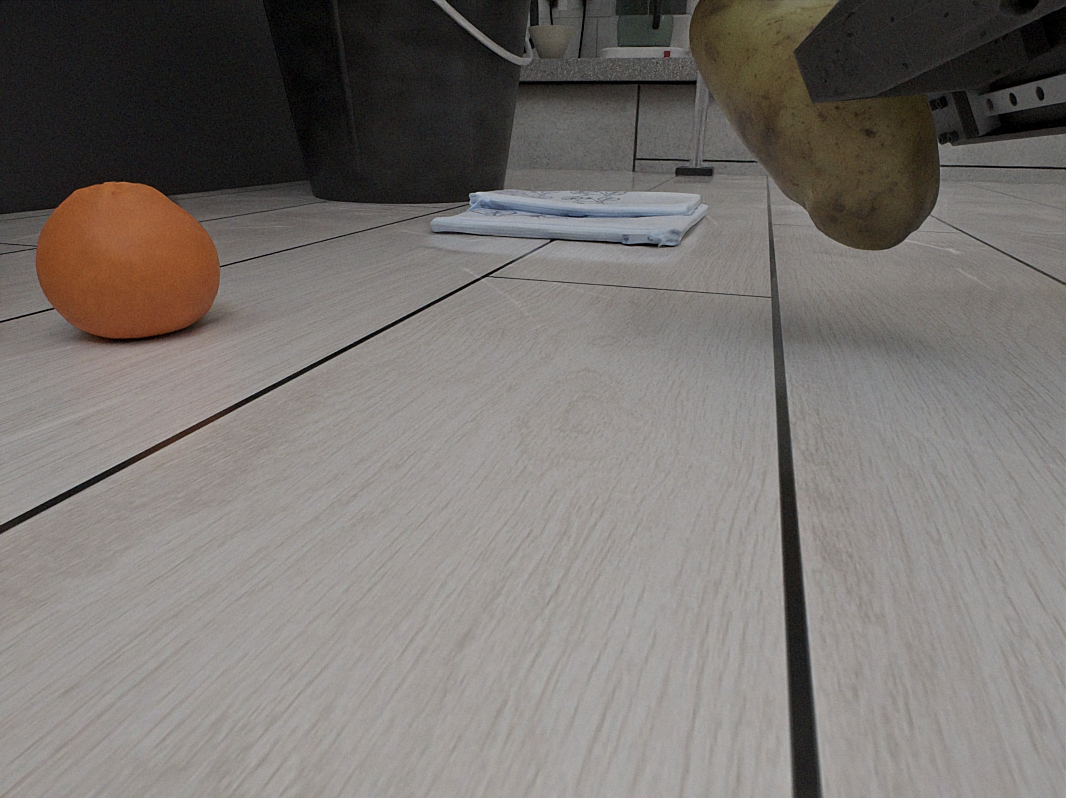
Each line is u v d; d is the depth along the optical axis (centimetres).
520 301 30.9
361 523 13.5
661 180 104.3
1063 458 16.6
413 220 57.0
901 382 21.5
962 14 15.3
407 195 68.5
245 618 10.9
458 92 65.5
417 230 51.5
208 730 8.9
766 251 44.3
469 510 14.0
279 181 90.8
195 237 24.6
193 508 14.0
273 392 20.1
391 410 18.9
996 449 17.0
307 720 9.0
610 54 159.5
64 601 11.2
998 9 14.9
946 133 24.1
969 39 15.4
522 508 14.1
